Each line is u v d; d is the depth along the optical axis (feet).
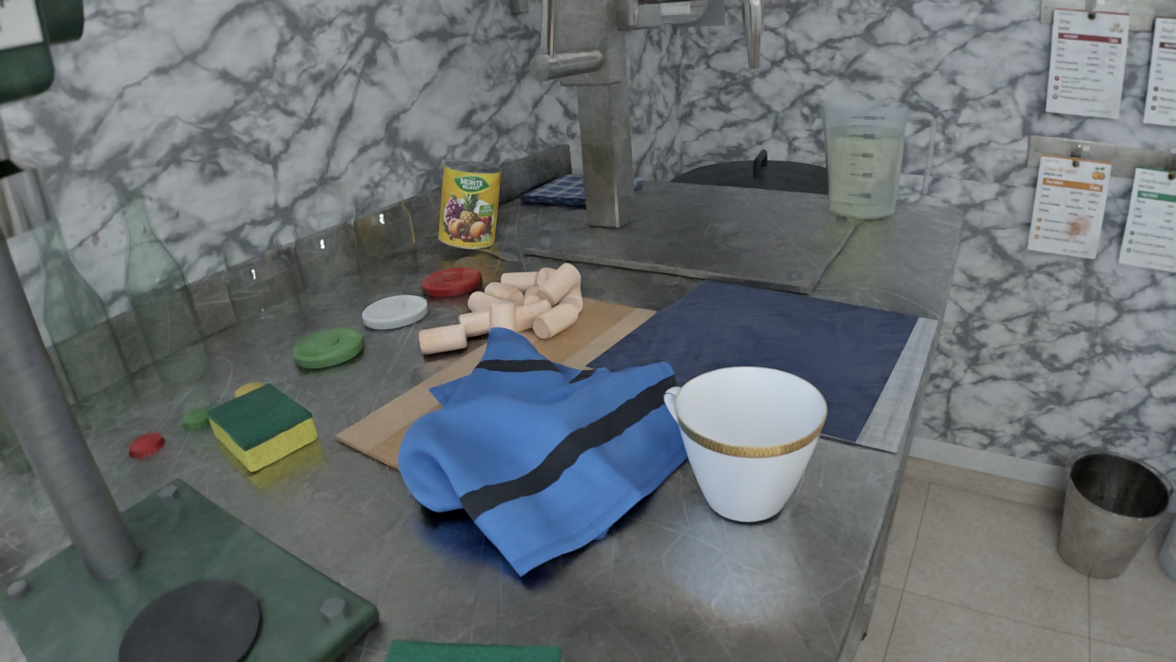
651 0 2.381
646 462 1.412
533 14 3.609
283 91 2.414
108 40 1.799
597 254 2.588
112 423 1.723
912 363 1.701
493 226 2.871
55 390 0.985
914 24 4.234
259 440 1.472
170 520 1.265
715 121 5.330
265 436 1.483
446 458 1.260
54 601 1.040
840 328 1.913
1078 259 4.243
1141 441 4.419
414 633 1.042
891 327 1.892
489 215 2.814
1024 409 4.876
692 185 3.633
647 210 3.109
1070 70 3.716
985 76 4.123
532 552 1.152
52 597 1.049
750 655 0.959
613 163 2.750
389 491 1.394
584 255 2.593
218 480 1.456
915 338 1.826
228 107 2.231
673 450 1.444
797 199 3.242
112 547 1.094
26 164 0.659
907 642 4.113
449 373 1.833
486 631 1.041
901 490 5.526
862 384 1.624
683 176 4.498
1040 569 4.482
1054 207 4.115
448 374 1.828
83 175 1.830
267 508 1.357
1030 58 3.912
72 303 1.869
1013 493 5.167
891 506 1.289
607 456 1.362
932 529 5.051
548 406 1.395
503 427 1.406
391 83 2.866
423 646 0.928
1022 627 4.045
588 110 2.705
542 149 3.912
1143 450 4.431
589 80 2.463
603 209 2.867
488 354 1.794
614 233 2.819
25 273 1.721
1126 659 3.619
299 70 2.454
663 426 1.509
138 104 1.940
